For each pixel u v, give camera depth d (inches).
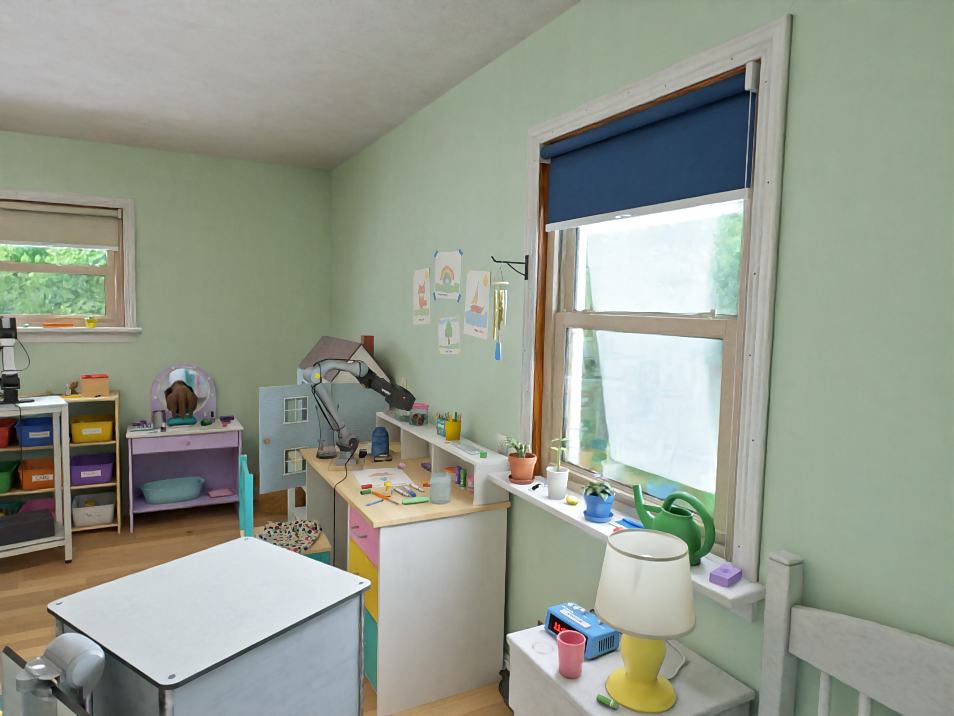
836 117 49.37
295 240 179.02
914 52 44.32
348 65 100.78
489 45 91.73
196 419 161.93
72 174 152.75
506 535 96.03
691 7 62.20
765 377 54.67
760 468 55.29
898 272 45.48
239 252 172.20
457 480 99.73
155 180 161.24
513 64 92.13
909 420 44.98
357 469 108.28
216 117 131.41
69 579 126.14
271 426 121.74
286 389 123.27
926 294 43.88
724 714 54.74
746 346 56.55
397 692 87.27
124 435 162.53
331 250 183.51
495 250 97.70
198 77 107.88
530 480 85.12
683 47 63.19
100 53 98.25
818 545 51.24
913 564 44.89
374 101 118.51
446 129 112.79
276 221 176.15
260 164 172.95
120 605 46.70
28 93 118.64
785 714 51.99
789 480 53.47
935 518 43.59
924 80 43.78
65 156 151.80
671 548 56.49
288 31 88.59
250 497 98.10
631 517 72.90
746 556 56.72
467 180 105.78
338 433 107.60
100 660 40.14
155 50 96.53
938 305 43.22
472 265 104.64
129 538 148.28
